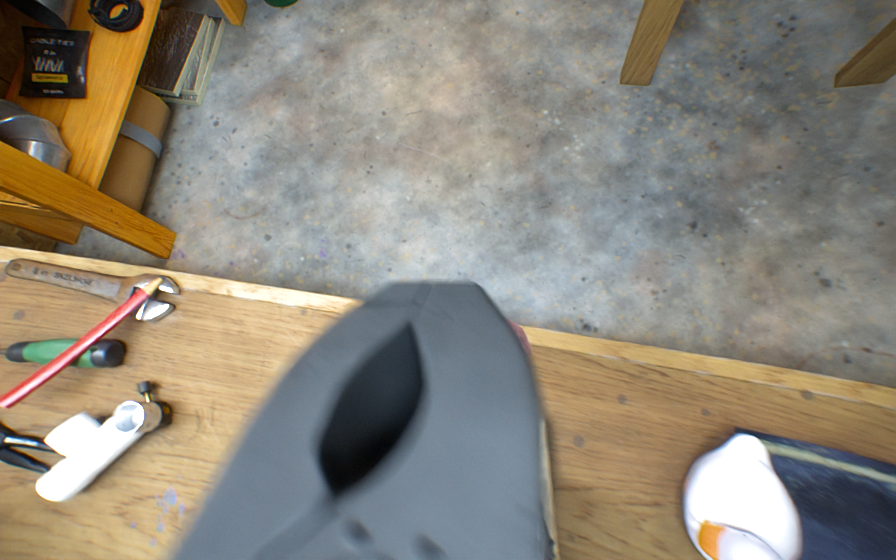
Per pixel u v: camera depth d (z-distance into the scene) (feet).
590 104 5.110
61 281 1.859
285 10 5.847
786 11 5.121
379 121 5.333
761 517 1.292
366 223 5.042
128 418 1.628
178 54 5.530
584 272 4.666
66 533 1.654
